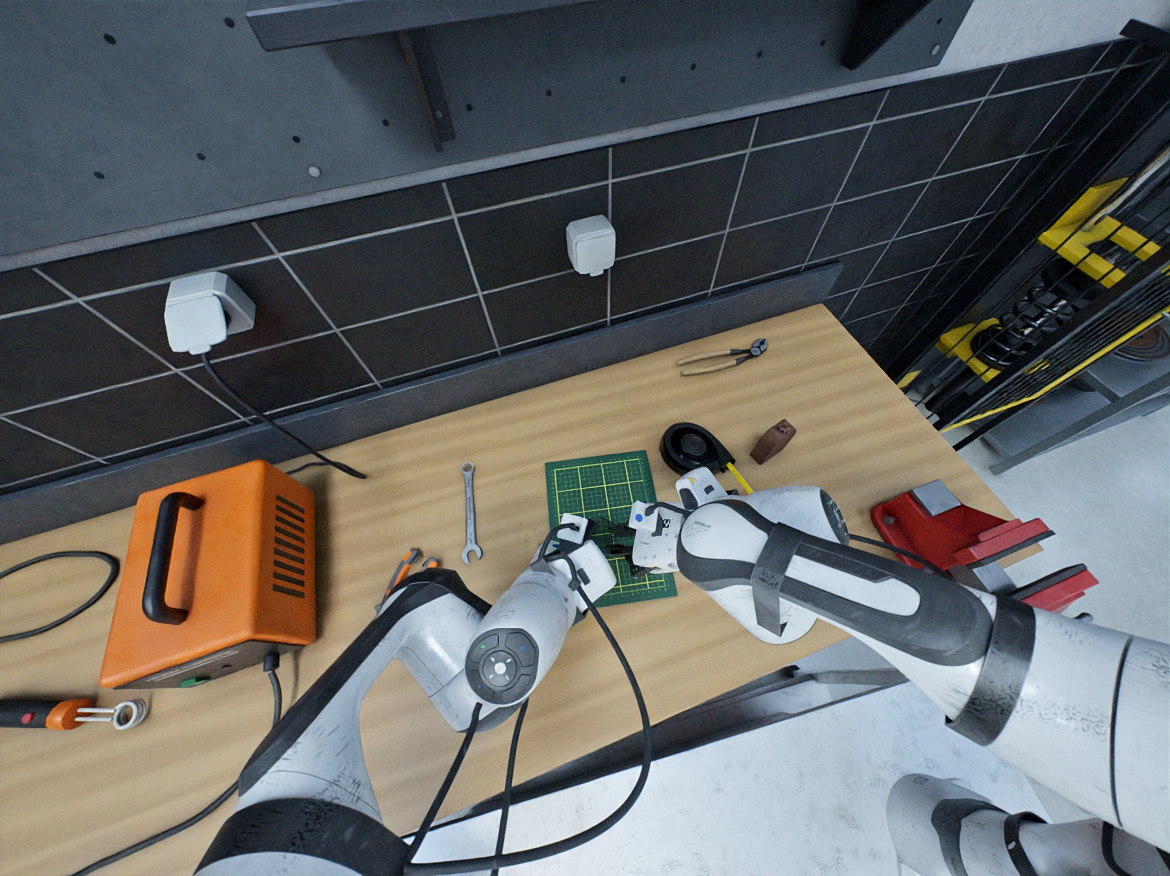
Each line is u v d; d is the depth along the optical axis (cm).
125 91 40.8
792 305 109.7
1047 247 111.0
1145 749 22.0
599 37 50.0
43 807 63.2
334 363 77.9
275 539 70.2
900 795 68.0
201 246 55.5
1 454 70.1
